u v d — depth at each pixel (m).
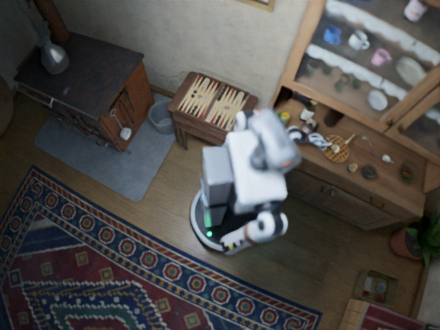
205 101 1.860
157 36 1.821
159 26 1.716
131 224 2.133
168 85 2.373
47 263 1.995
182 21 1.590
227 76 1.905
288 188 2.039
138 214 2.166
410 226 1.908
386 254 2.078
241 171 1.007
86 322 1.855
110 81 1.672
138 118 2.163
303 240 2.121
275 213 1.019
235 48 1.617
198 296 1.961
